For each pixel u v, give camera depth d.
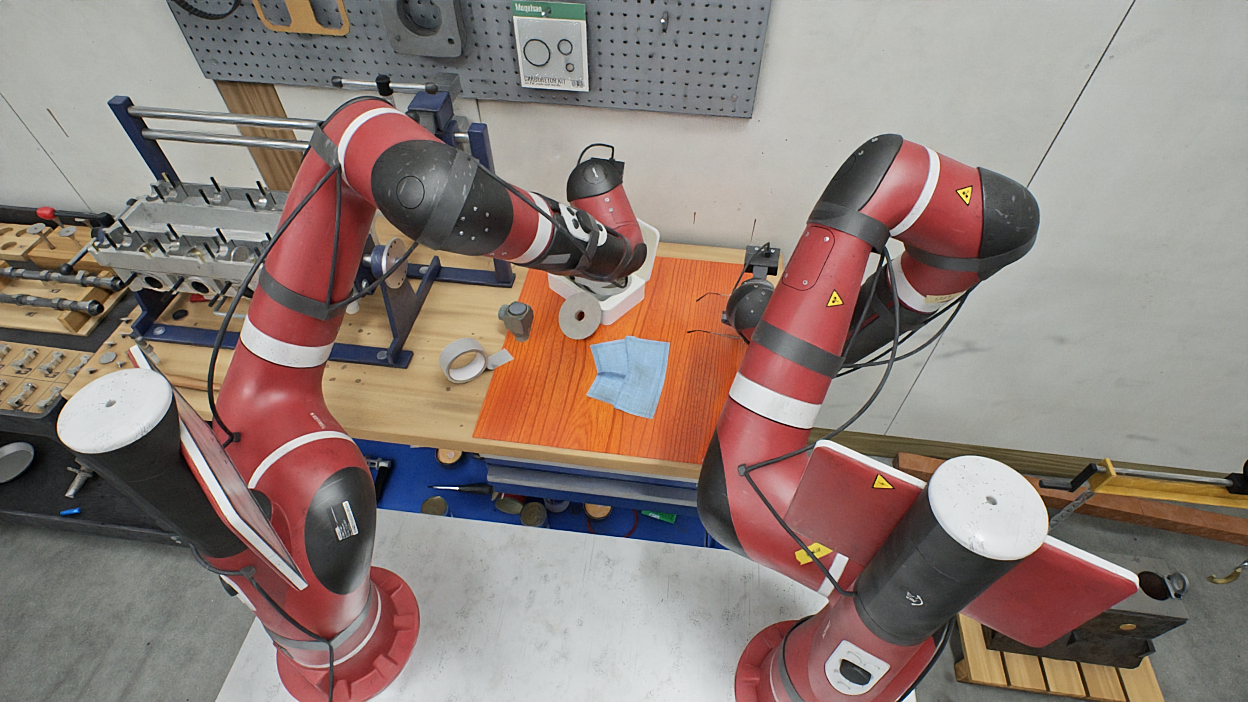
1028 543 0.449
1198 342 1.668
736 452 0.742
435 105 1.180
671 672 0.954
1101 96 1.235
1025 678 1.712
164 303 1.449
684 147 1.437
